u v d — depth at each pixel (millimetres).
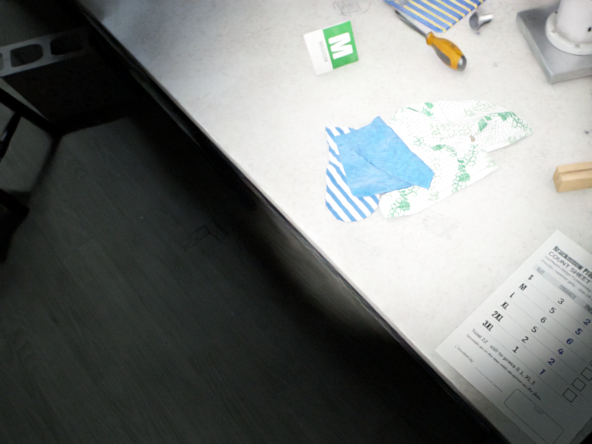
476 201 532
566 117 584
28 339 1270
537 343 463
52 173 1495
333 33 569
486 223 520
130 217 1430
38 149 1534
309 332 1283
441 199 531
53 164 1509
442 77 610
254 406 1201
